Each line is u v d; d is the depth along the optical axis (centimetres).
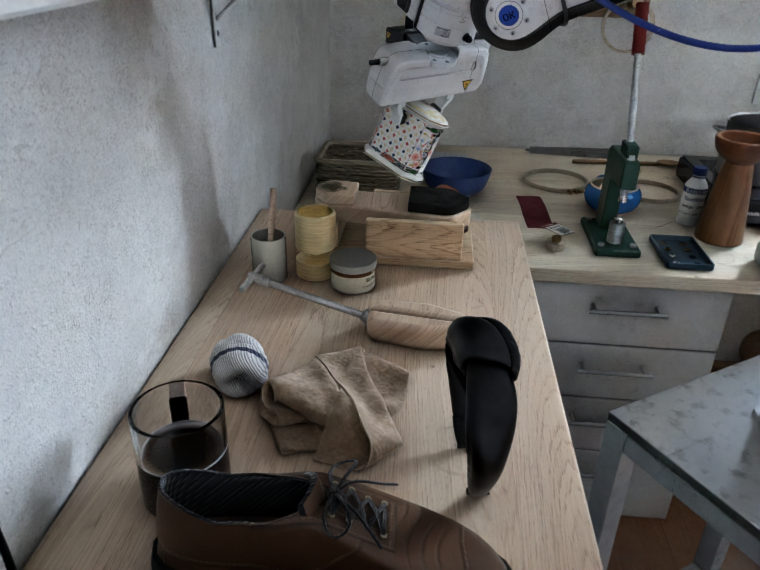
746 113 166.7
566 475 65.7
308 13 160.4
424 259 104.6
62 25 56.6
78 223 61.1
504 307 94.6
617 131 198.6
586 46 188.6
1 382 51.3
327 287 98.7
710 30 184.0
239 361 73.3
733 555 163.6
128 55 68.9
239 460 66.4
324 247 97.9
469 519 60.5
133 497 61.9
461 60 98.3
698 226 144.9
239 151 110.3
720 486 90.6
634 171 130.0
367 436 67.6
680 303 137.7
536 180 176.9
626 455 103.1
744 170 135.6
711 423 102.2
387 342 85.2
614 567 159.6
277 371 79.8
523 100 196.9
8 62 49.8
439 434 70.5
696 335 140.8
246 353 74.5
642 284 130.5
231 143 105.7
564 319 141.8
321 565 50.5
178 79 82.5
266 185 129.8
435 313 86.1
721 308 137.4
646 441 98.5
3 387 51.6
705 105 193.1
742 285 128.7
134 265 73.3
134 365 74.9
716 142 136.3
